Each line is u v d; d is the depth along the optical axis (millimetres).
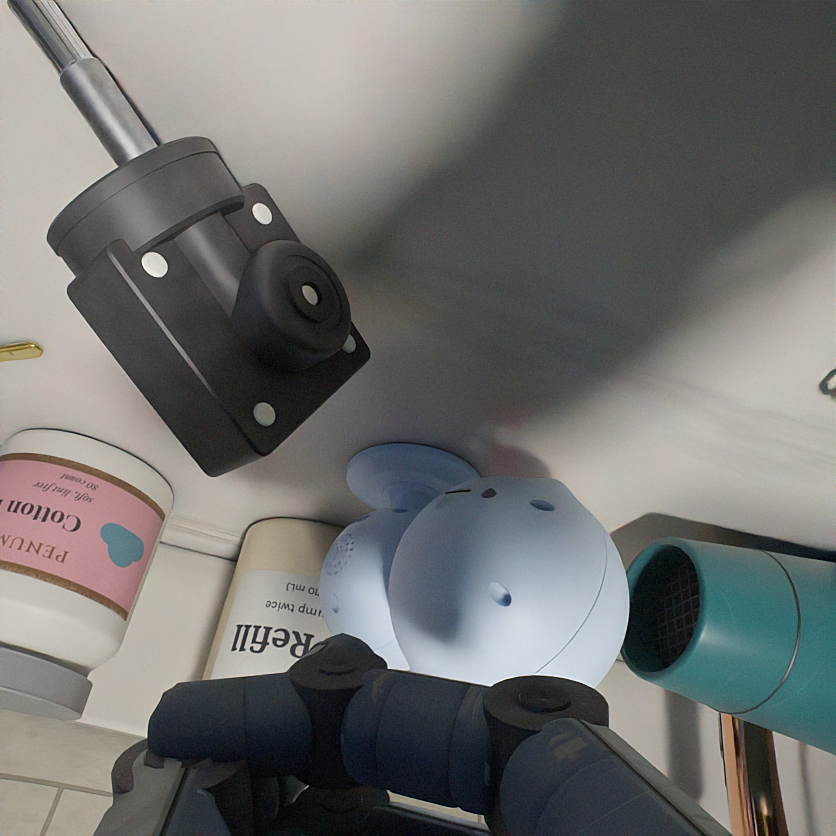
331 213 168
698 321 181
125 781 90
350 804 106
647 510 271
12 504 256
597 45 125
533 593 171
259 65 138
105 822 83
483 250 171
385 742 94
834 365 188
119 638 274
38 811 311
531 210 159
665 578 271
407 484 261
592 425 228
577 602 173
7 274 202
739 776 337
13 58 143
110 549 268
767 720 238
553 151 145
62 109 152
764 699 228
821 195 144
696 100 131
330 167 156
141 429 271
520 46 128
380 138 148
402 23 127
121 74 143
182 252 138
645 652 260
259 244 156
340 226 171
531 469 257
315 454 270
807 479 237
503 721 87
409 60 133
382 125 146
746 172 143
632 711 425
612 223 159
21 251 193
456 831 98
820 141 134
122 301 130
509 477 203
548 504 189
